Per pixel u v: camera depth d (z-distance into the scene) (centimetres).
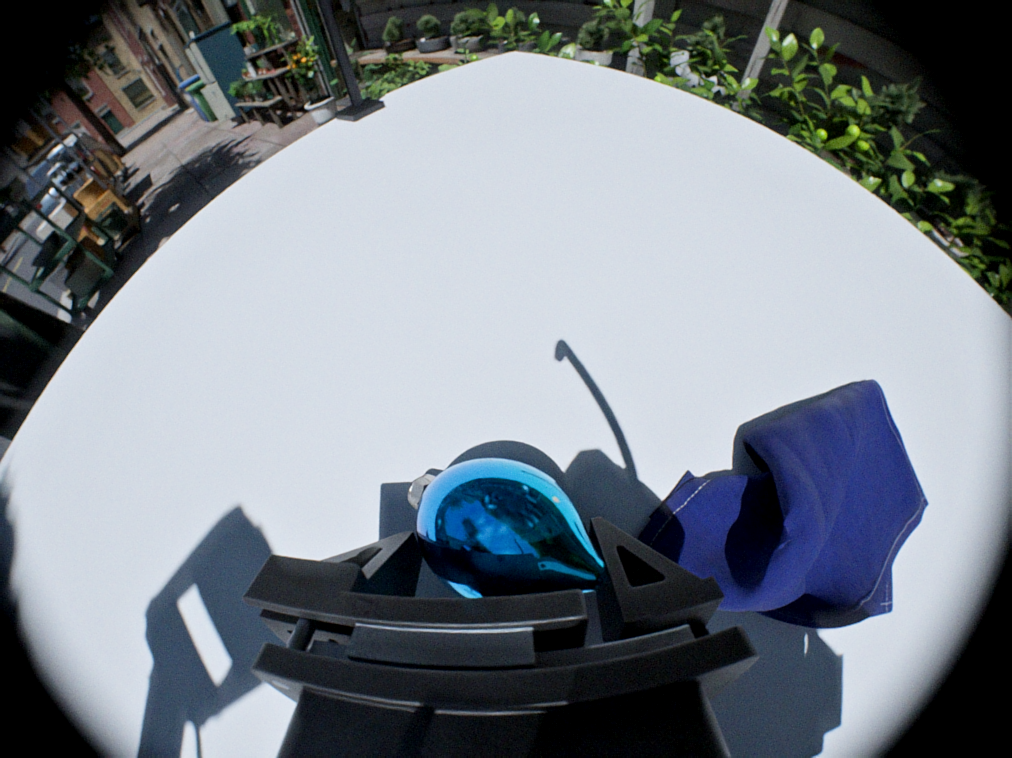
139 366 19.9
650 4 52.0
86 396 19.2
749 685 9.0
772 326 17.5
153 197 220.4
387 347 18.4
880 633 8.2
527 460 15.2
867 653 8.0
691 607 6.6
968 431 11.7
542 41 56.8
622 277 19.6
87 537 13.2
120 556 12.8
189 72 351.6
